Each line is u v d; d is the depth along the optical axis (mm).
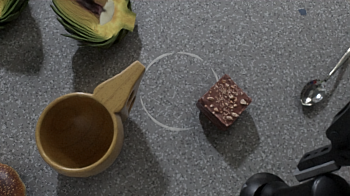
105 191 427
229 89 437
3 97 447
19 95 449
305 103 467
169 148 445
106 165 372
